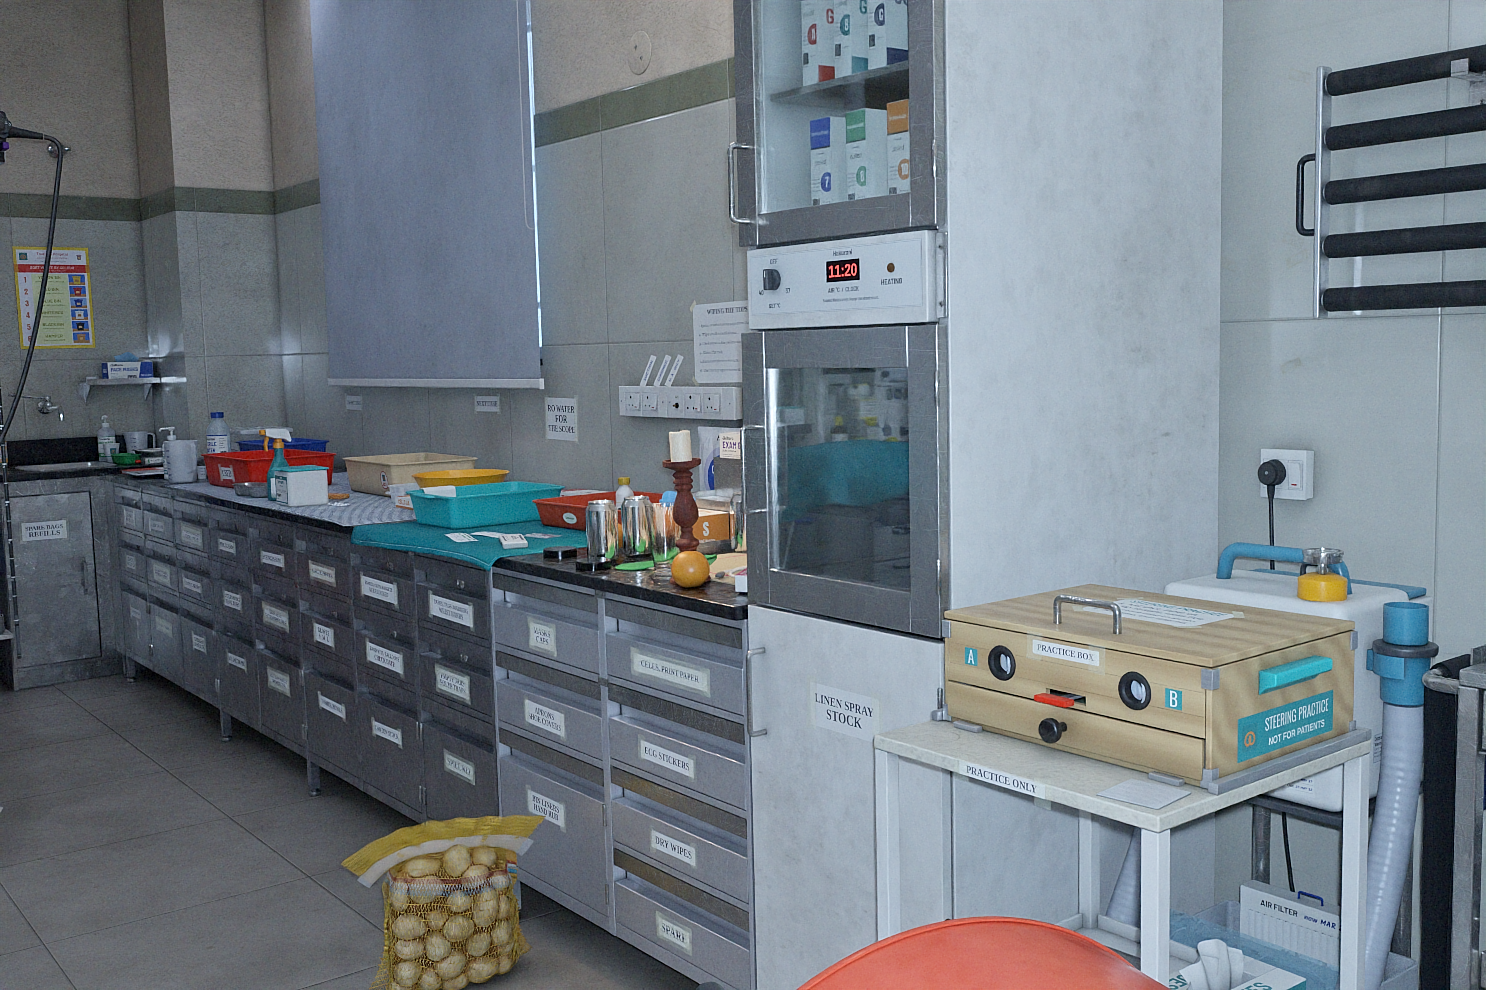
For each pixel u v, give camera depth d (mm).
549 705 2946
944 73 1959
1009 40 2029
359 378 5324
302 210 5794
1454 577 2196
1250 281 2431
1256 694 1579
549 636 2921
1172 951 1963
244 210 5971
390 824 3852
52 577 5584
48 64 5943
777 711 2337
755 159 2266
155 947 3076
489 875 2846
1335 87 2212
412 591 3435
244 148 5960
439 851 2830
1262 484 2411
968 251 2005
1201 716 1536
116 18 6096
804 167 2371
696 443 3752
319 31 5356
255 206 5998
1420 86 2176
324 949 3045
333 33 5255
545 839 3007
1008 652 1746
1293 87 2340
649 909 2702
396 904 2779
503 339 4416
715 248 3618
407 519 3768
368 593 3651
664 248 3795
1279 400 2406
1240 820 2533
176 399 5997
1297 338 2371
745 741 2414
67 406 6069
